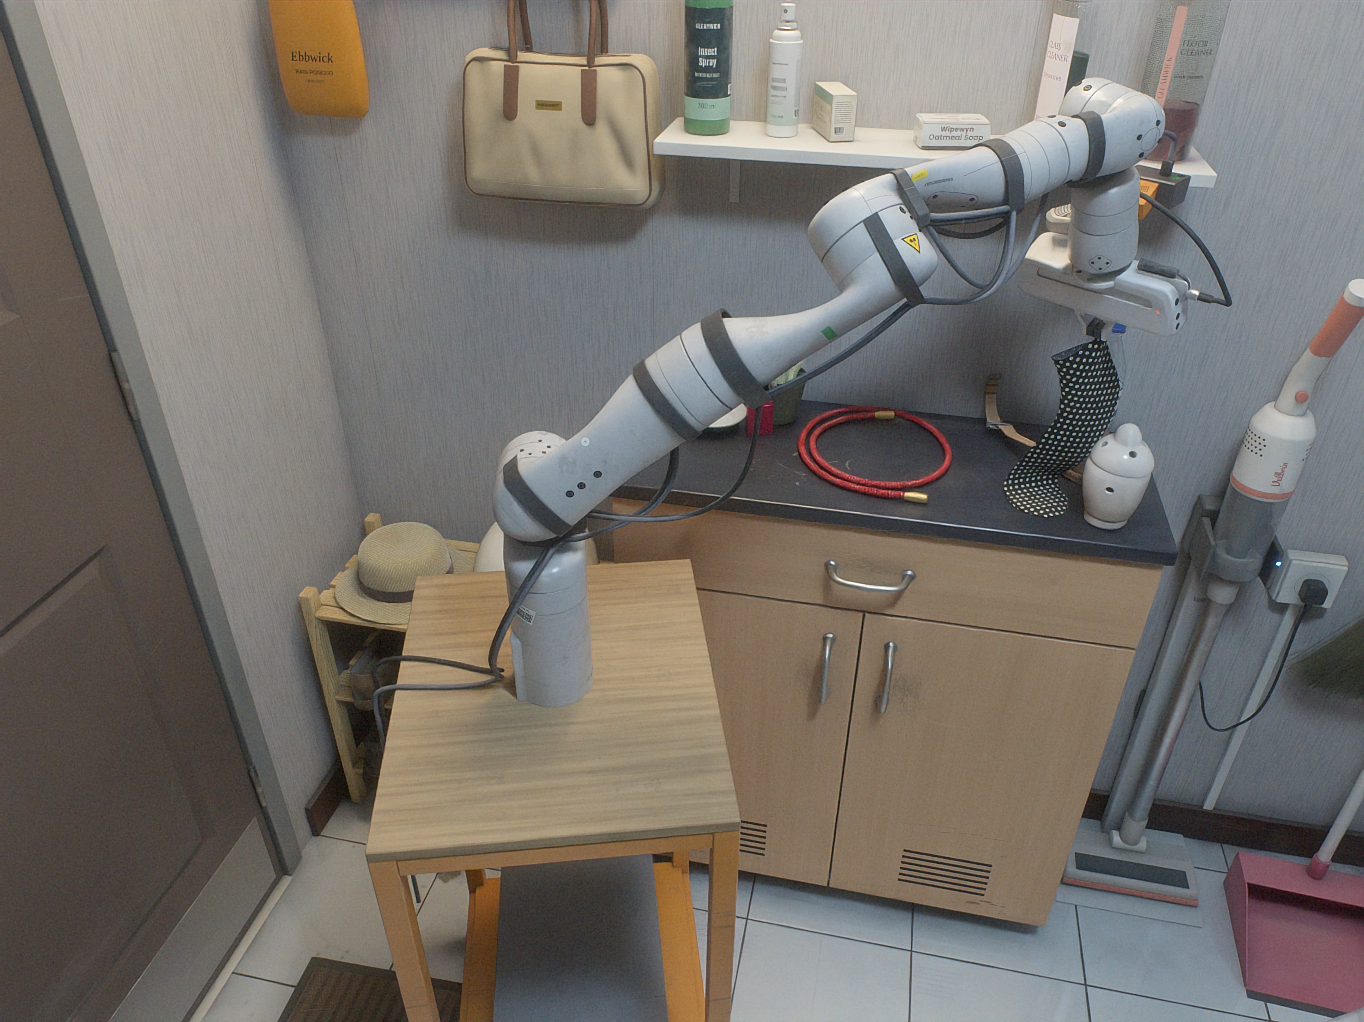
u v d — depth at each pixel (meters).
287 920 1.852
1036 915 1.765
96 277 1.279
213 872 1.700
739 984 1.753
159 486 1.447
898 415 1.616
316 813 1.985
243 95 1.531
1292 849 1.975
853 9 1.365
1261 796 1.940
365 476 1.989
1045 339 1.552
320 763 2.007
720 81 1.357
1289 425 1.402
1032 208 1.453
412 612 1.340
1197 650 1.654
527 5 1.452
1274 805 1.945
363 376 1.861
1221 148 1.360
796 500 1.414
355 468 1.984
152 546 1.457
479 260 1.685
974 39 1.353
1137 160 1.016
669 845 1.067
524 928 1.564
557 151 1.433
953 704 1.549
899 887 1.802
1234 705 1.840
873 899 1.897
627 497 1.456
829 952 1.805
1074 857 1.914
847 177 1.485
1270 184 1.371
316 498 1.873
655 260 1.618
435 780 1.099
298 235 1.715
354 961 1.784
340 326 1.814
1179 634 1.717
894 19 1.361
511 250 1.663
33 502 1.239
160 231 1.393
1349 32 1.261
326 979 1.750
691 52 1.342
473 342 1.772
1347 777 1.872
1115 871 1.890
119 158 1.305
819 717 1.623
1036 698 1.508
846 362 1.642
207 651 1.612
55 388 1.251
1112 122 0.980
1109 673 1.455
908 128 1.431
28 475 1.227
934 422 1.609
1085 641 1.443
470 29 1.487
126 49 1.295
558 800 1.077
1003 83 1.374
